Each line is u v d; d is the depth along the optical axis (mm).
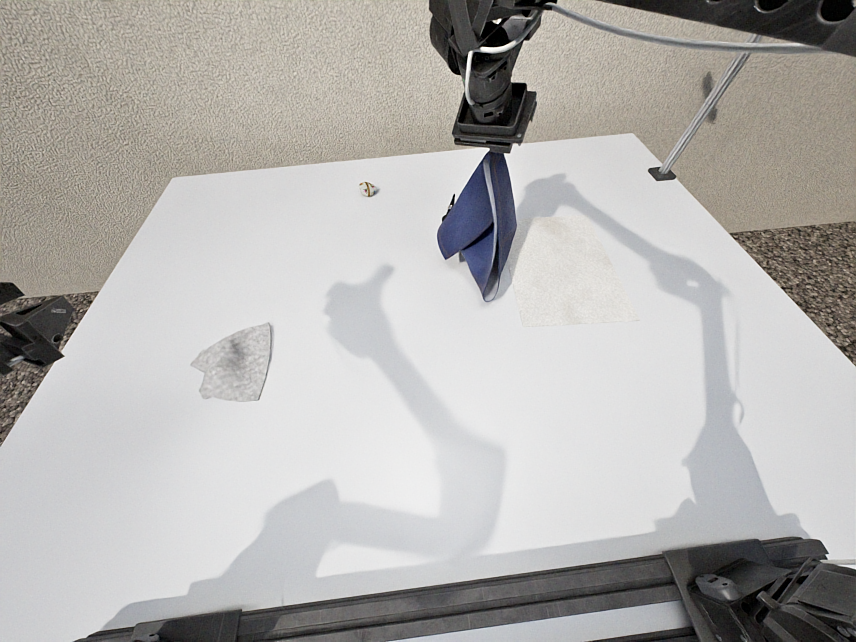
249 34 843
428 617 381
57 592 435
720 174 1400
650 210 839
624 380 576
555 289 696
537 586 390
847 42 128
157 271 782
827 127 1245
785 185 1492
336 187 956
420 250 788
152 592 431
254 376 604
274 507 483
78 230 1344
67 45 828
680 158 1307
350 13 825
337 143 1121
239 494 495
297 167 1028
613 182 915
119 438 552
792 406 538
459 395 572
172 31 823
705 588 351
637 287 695
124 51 849
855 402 537
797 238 1720
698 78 1043
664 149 1264
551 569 426
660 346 612
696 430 522
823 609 246
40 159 1074
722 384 564
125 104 957
